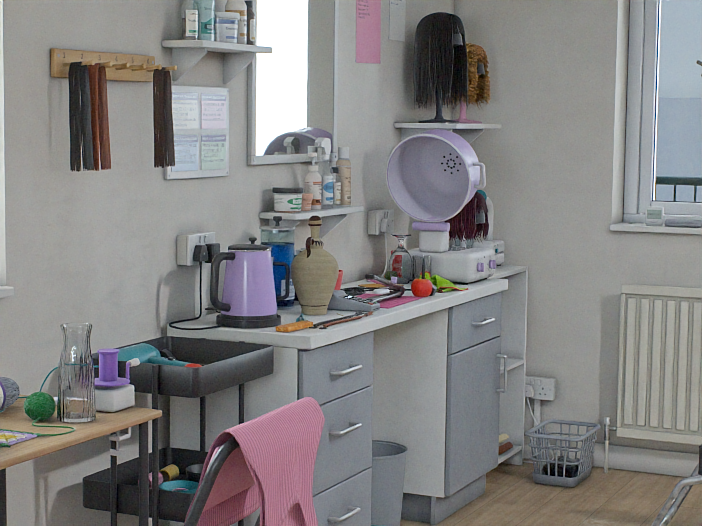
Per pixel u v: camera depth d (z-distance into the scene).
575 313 5.860
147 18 3.937
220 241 4.354
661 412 5.659
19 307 3.504
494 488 5.502
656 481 5.640
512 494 5.417
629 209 5.905
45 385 3.613
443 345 4.922
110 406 3.186
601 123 5.750
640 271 5.735
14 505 3.527
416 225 5.163
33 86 3.507
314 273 4.244
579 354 5.868
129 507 3.602
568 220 5.840
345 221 5.136
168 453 4.017
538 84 5.845
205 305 4.294
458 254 5.127
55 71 3.557
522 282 5.805
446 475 4.959
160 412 3.229
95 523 3.841
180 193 4.136
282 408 2.803
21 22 3.453
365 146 5.255
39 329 3.579
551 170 5.852
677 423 5.624
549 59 5.817
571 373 5.888
